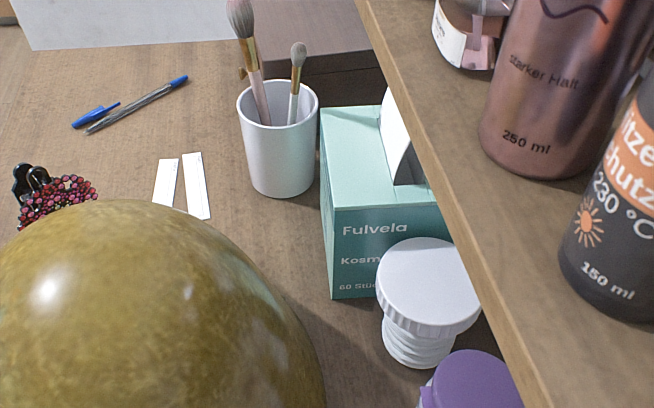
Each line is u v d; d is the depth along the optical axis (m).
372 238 0.412
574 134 0.209
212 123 0.633
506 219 0.214
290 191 0.543
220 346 0.301
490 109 0.227
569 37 0.183
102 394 0.272
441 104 0.265
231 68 0.712
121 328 0.283
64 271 0.300
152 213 0.347
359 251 0.422
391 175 0.406
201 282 0.314
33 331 0.283
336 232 0.403
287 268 0.491
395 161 0.396
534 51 0.194
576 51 0.185
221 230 0.521
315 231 0.521
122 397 0.273
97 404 0.271
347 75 0.569
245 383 0.308
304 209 0.541
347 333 0.447
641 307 0.174
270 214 0.536
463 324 0.364
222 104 0.658
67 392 0.272
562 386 0.168
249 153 0.520
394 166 0.398
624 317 0.181
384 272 0.385
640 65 0.195
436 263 0.391
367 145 0.429
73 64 0.711
